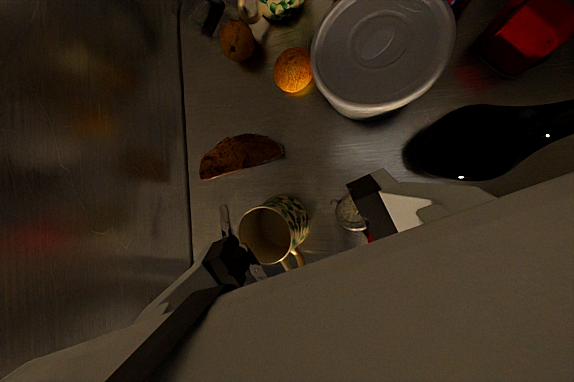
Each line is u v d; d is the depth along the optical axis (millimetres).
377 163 360
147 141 406
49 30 283
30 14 267
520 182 299
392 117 352
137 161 384
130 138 375
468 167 308
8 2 250
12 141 245
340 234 379
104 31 348
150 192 404
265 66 429
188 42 493
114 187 344
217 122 466
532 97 295
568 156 283
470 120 308
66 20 301
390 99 254
